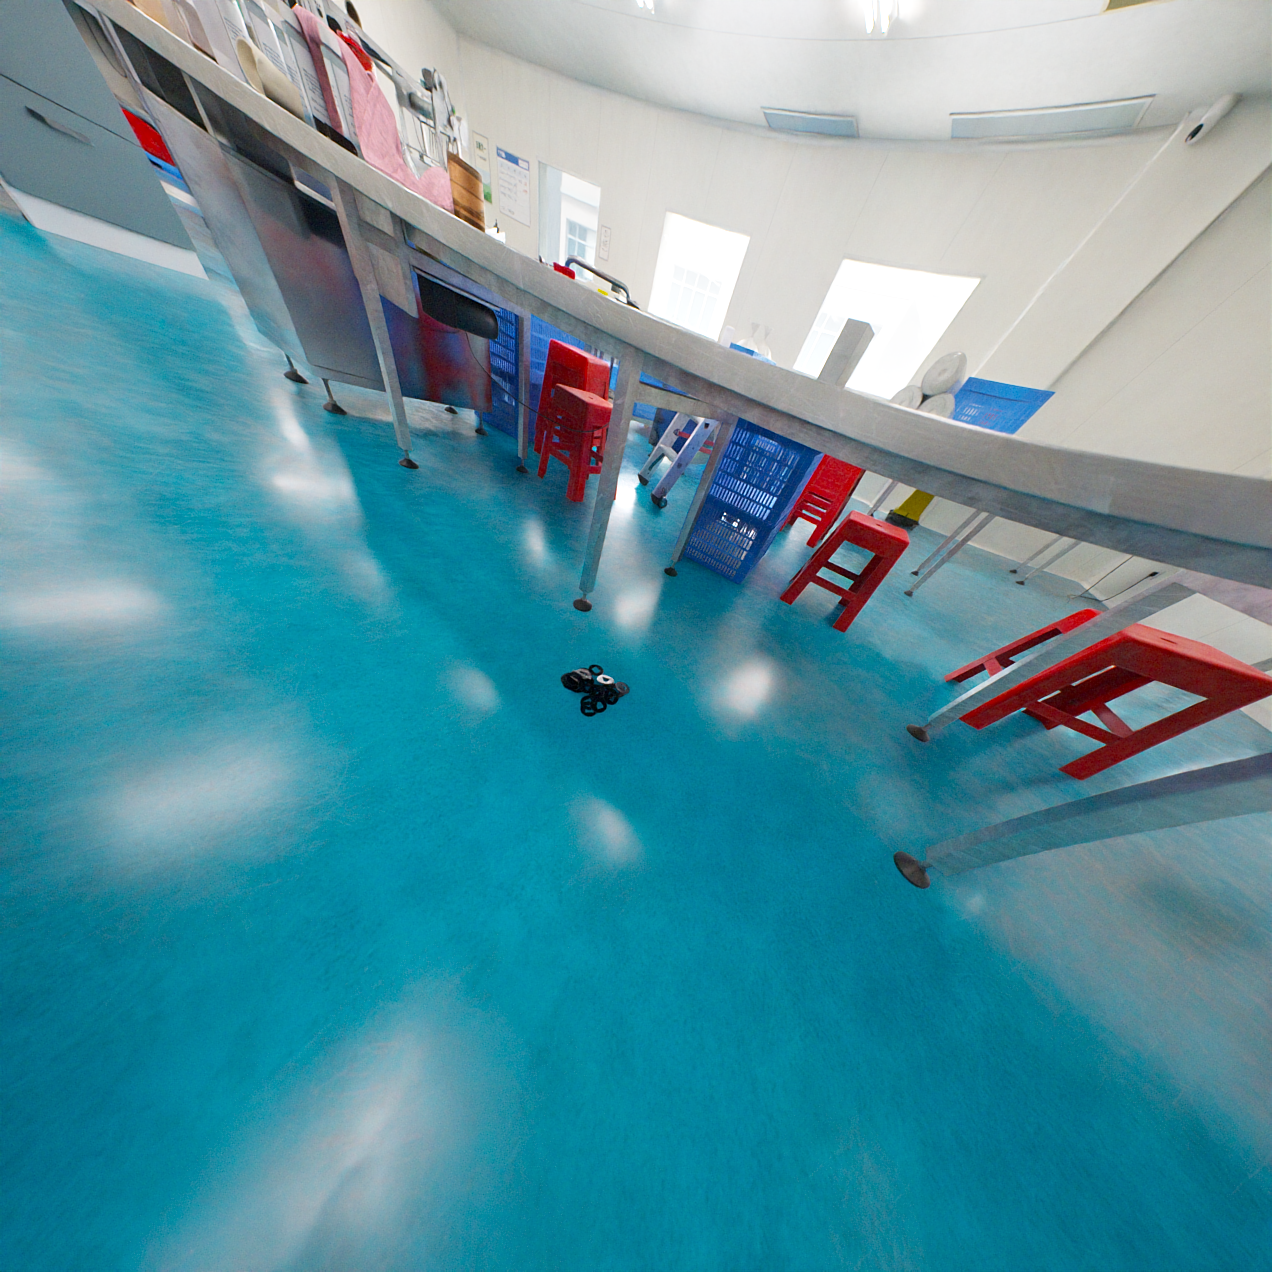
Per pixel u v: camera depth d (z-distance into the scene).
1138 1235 0.595
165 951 0.484
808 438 0.770
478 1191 0.427
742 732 1.023
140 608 0.787
